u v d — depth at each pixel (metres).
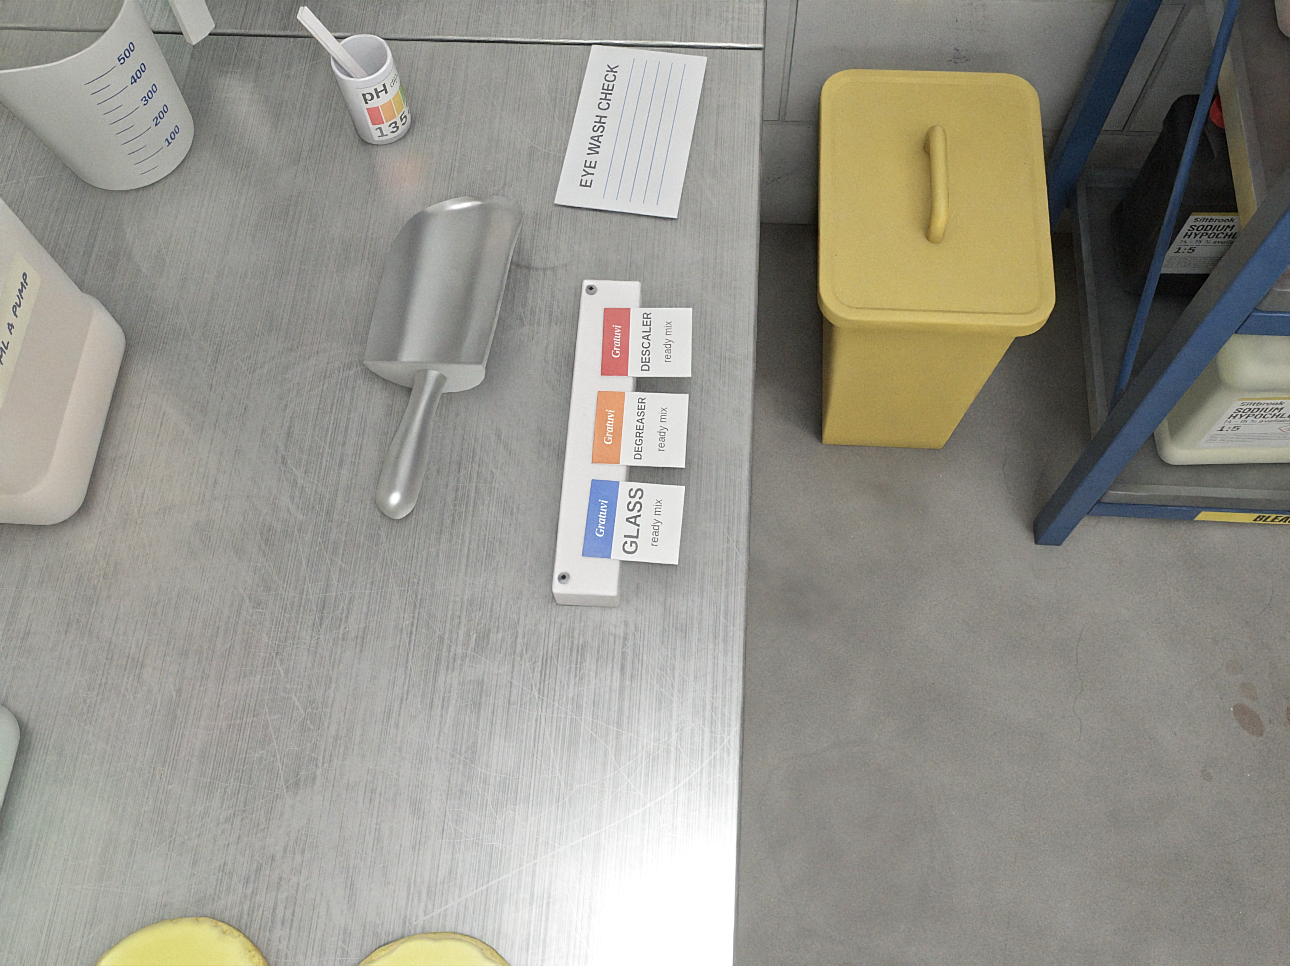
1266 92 1.130
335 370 0.695
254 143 0.762
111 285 0.723
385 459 0.637
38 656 0.632
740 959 1.399
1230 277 1.015
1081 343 1.709
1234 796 1.456
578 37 0.789
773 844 1.449
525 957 0.566
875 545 1.597
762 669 1.535
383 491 0.623
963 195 1.330
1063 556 1.584
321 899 0.579
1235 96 1.107
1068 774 1.472
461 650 0.627
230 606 0.640
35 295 0.611
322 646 0.630
